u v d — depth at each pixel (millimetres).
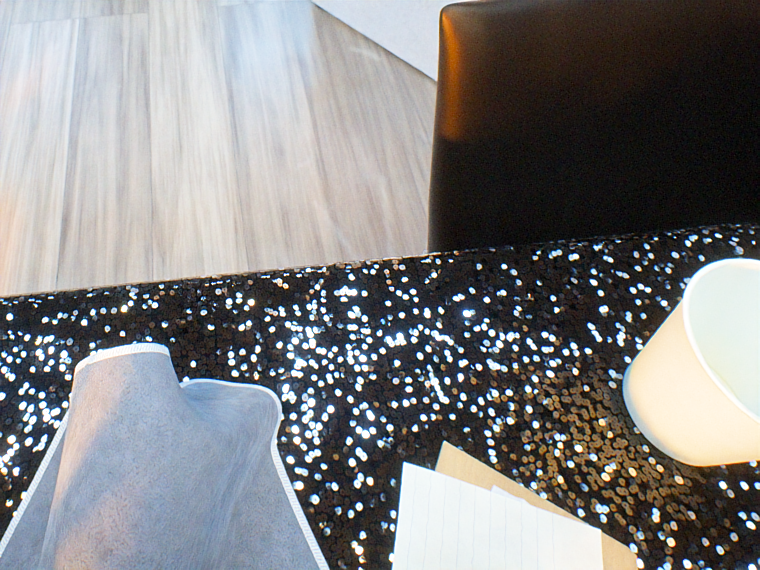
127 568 296
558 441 386
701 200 664
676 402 344
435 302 443
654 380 361
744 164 646
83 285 1213
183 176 1365
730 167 647
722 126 625
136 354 340
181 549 309
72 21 1693
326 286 453
